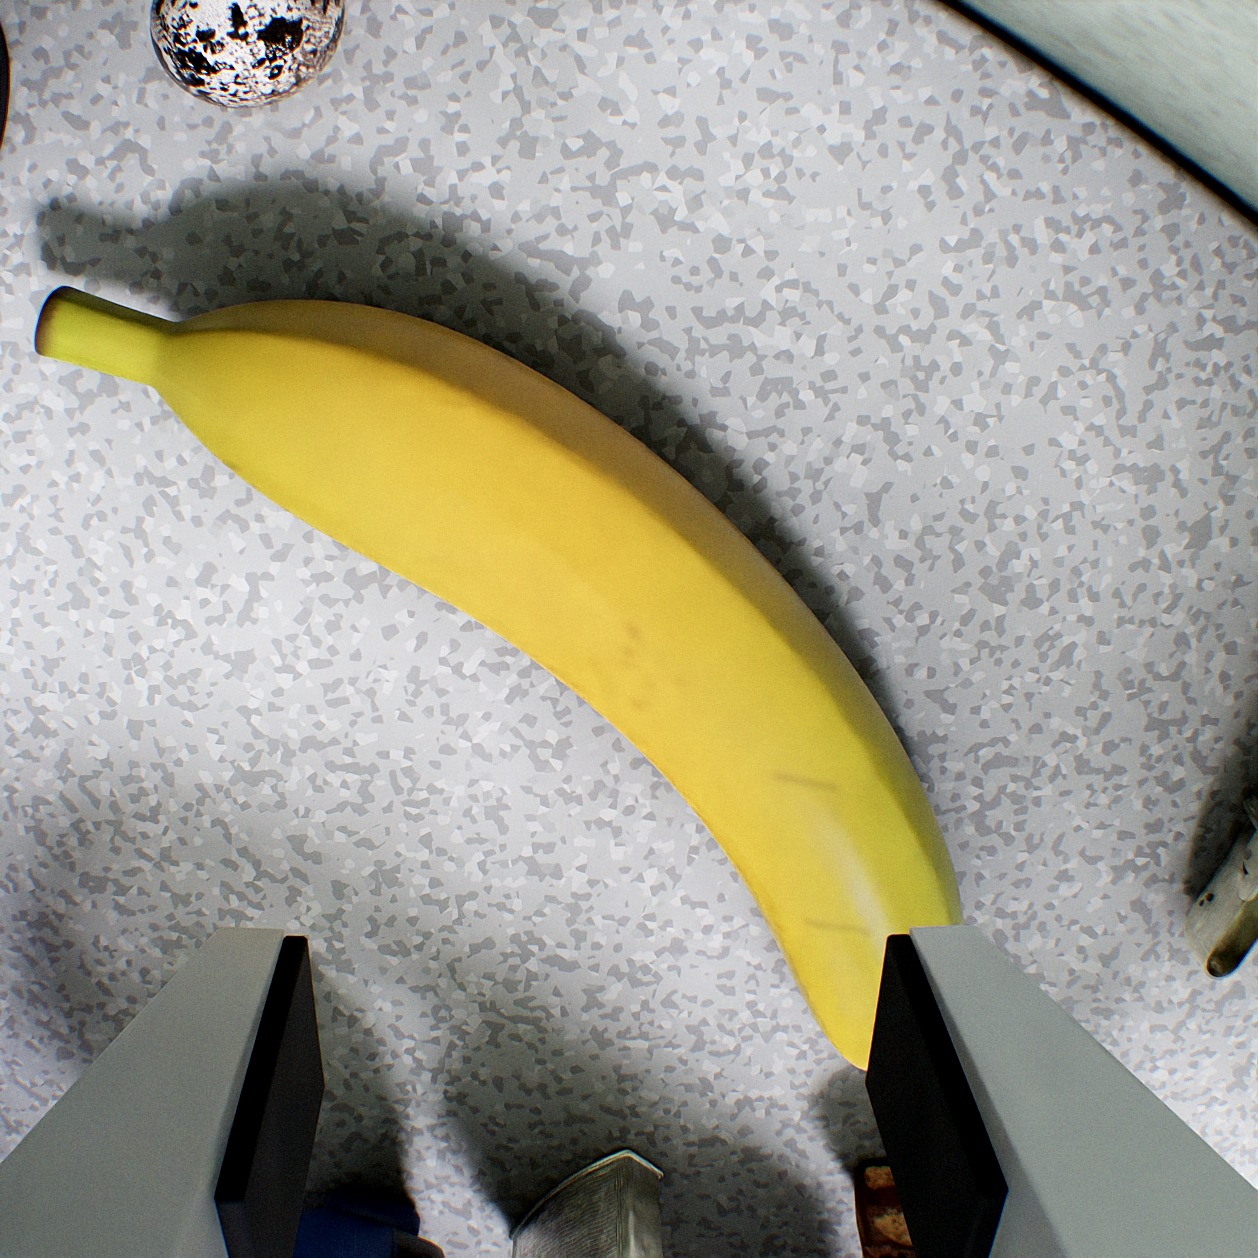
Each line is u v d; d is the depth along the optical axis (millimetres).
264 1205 89
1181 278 192
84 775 220
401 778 220
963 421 200
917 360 197
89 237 190
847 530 206
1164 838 224
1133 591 209
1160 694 215
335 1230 217
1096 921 230
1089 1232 74
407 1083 241
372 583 209
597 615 178
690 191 189
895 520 205
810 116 185
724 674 181
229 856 225
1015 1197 82
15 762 220
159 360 177
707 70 183
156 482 203
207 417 175
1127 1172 80
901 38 181
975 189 188
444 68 183
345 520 176
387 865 226
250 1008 99
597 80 184
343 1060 240
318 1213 225
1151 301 193
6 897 229
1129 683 214
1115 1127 84
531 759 219
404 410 169
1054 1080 90
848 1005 204
